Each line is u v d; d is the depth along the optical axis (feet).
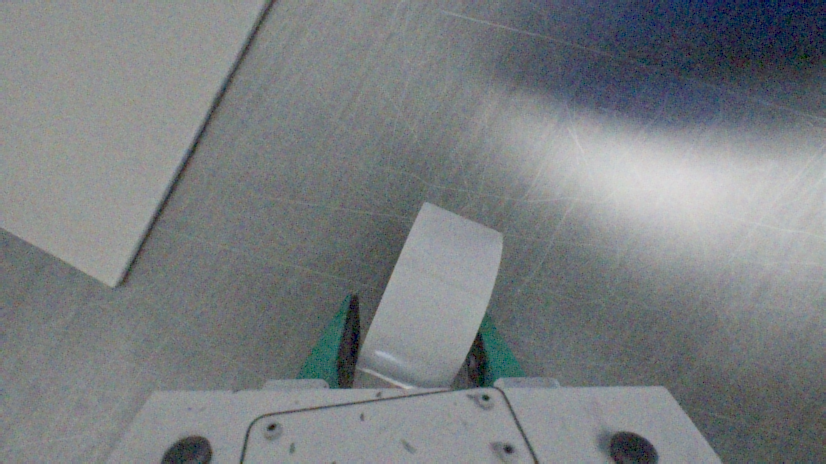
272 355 0.536
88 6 0.525
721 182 0.527
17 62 0.527
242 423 0.213
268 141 0.536
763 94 0.526
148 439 0.204
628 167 0.529
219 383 0.537
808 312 0.526
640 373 0.529
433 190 0.533
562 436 0.206
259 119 0.536
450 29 0.532
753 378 0.527
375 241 0.534
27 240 0.527
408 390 0.233
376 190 0.534
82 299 0.540
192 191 0.537
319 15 0.534
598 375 0.530
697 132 0.528
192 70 0.524
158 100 0.524
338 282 0.535
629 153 0.529
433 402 0.225
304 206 0.535
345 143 0.534
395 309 0.354
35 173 0.527
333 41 0.534
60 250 0.527
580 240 0.530
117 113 0.525
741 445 0.528
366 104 0.534
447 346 0.355
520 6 0.530
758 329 0.527
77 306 0.540
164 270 0.538
